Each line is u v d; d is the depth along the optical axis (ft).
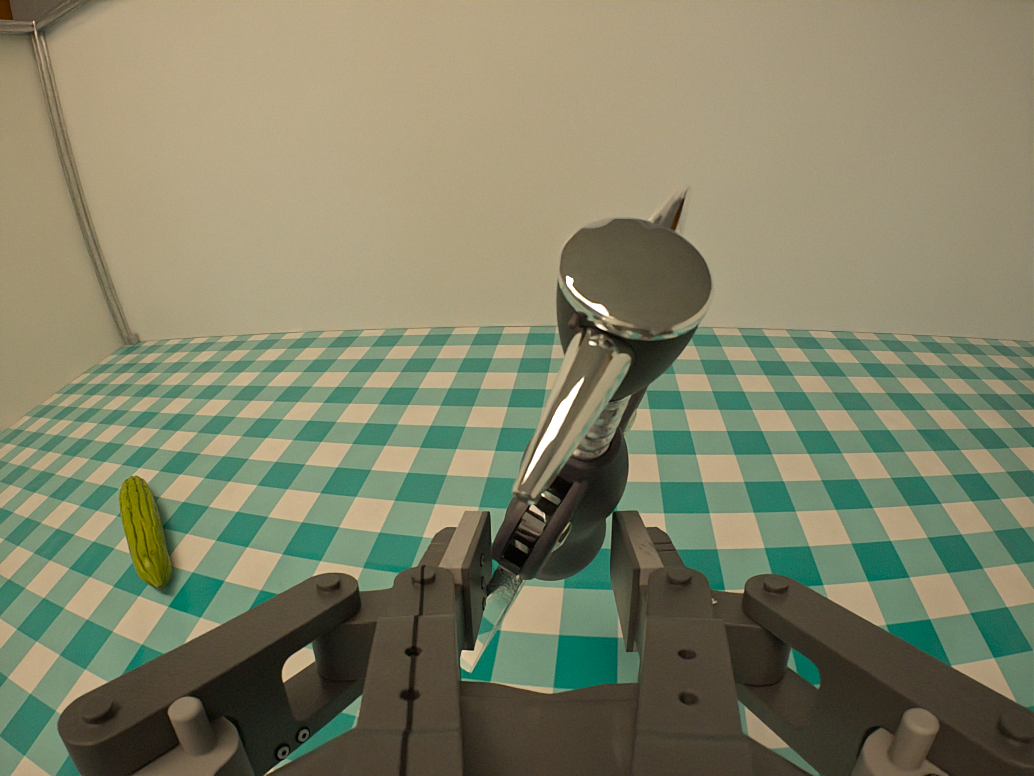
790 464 1.306
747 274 1.995
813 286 1.959
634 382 0.226
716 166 1.781
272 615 0.242
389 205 2.084
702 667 0.177
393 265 2.238
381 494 1.358
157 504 1.342
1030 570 0.803
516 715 0.179
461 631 0.310
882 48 1.368
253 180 2.089
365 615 0.277
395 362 2.087
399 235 2.154
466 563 0.326
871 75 1.438
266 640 0.218
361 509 1.307
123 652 0.865
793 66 1.502
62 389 2.225
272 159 2.023
